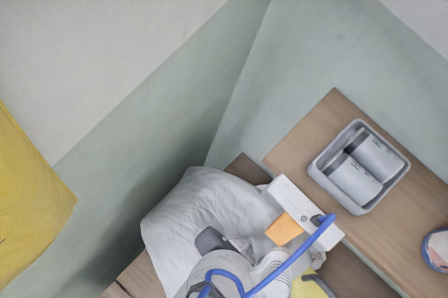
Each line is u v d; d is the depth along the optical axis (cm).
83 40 23.1
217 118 68.1
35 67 21.6
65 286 77.1
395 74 38.7
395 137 44.7
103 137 36.2
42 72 22.4
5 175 16.4
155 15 27.1
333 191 42.3
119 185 52.4
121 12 23.9
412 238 42.9
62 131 29.4
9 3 17.1
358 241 42.9
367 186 39.9
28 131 25.9
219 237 47.2
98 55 25.5
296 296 50.5
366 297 70.9
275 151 44.2
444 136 39.9
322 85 47.1
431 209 43.4
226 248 46.3
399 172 42.7
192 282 36.4
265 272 40.3
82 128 31.5
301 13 41.5
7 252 21.6
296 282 50.7
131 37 26.9
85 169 38.7
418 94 38.5
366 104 44.3
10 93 21.7
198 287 31.6
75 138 31.9
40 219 22.4
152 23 27.6
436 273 42.4
